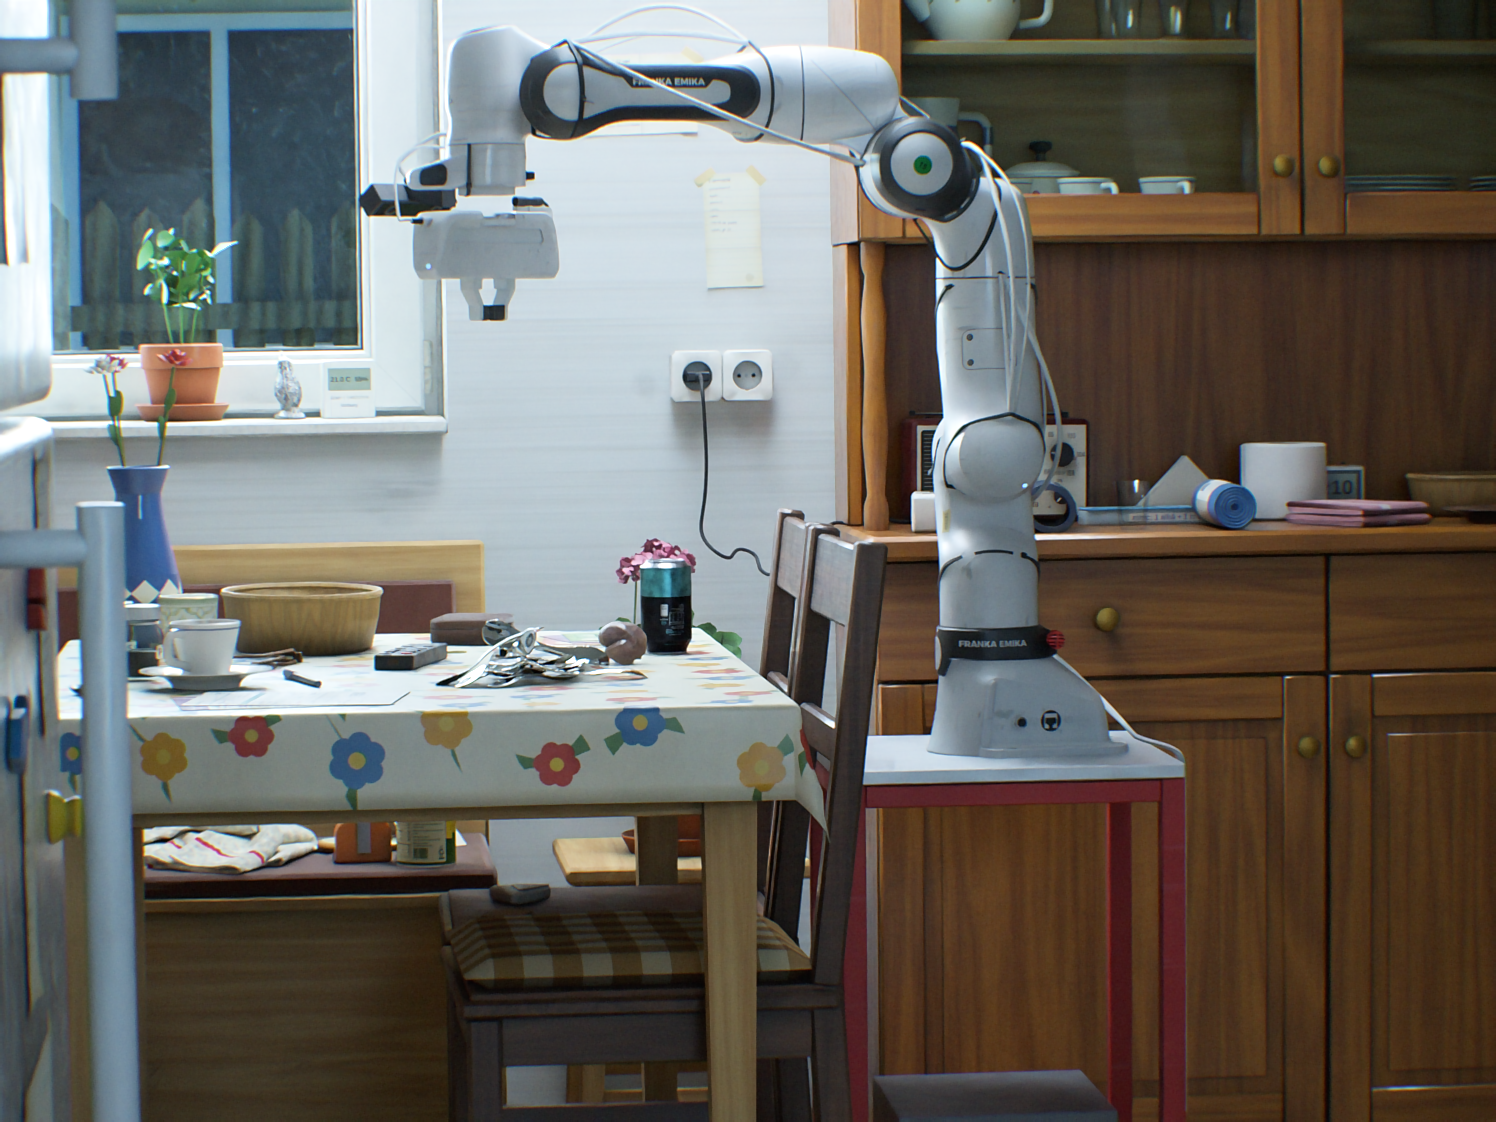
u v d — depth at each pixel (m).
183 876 5.204
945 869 5.319
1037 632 4.769
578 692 4.341
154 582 4.999
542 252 4.777
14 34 2.156
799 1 5.656
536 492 5.661
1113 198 5.406
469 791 4.165
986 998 5.333
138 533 5.003
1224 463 5.729
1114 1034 5.002
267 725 4.146
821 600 4.578
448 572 5.622
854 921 4.619
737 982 4.247
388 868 5.256
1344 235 5.457
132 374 5.749
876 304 5.408
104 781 1.960
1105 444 5.712
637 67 4.629
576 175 5.641
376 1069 5.259
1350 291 5.732
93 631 1.956
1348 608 5.345
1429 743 5.368
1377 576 5.346
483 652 4.880
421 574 5.619
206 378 5.641
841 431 5.600
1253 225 5.425
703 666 4.644
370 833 5.304
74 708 4.230
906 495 5.584
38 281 2.330
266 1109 5.249
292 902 5.207
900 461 5.688
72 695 4.380
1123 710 5.326
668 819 5.143
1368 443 5.746
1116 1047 5.003
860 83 4.706
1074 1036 5.347
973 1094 4.827
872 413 5.416
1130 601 5.319
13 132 2.120
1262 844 5.355
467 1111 4.652
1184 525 5.462
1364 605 5.347
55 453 5.598
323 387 5.681
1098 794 4.632
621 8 5.634
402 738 4.158
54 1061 2.332
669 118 4.643
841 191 5.550
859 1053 4.628
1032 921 5.333
